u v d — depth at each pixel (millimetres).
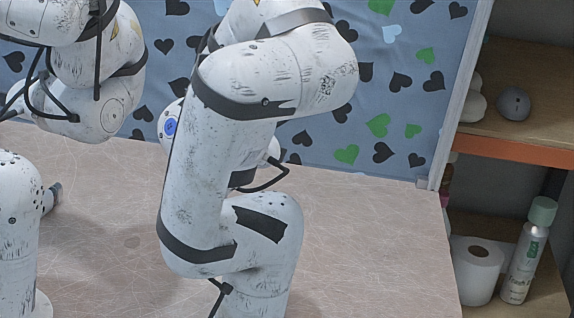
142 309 1575
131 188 1822
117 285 1610
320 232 1807
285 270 1285
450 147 1919
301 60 1098
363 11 1803
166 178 1180
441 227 1878
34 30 1216
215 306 1280
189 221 1162
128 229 1727
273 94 1082
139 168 1875
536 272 2452
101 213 1750
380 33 1823
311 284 1688
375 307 1667
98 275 1622
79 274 1616
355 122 1918
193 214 1154
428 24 1813
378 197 1924
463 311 2291
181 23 1822
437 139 1933
